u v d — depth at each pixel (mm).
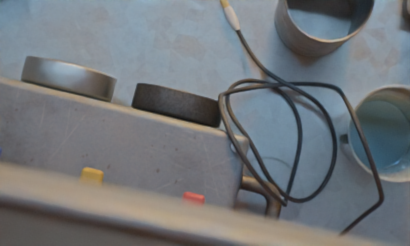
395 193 609
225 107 613
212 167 507
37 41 616
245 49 615
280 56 615
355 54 615
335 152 607
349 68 614
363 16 556
